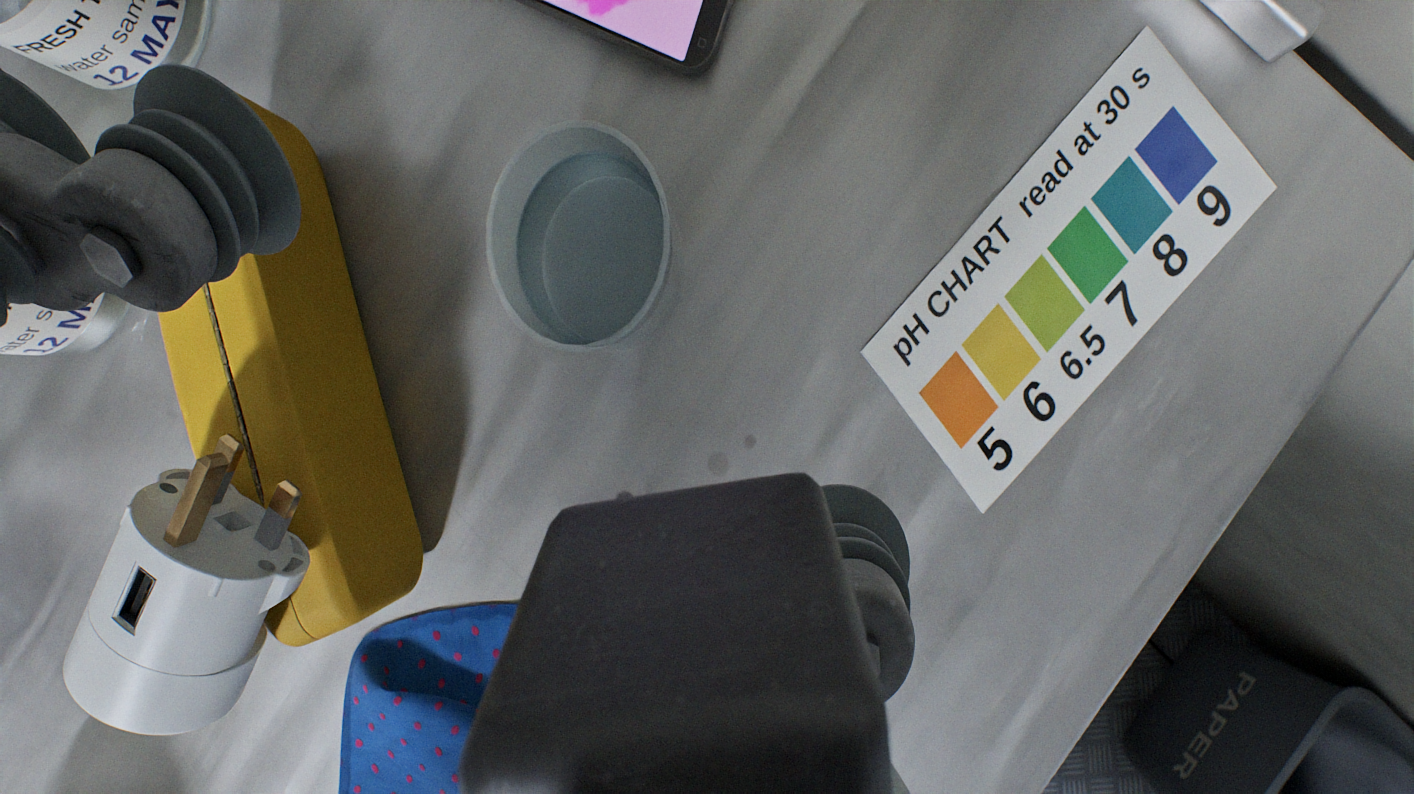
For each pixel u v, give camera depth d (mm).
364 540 259
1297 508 635
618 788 50
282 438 239
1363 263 271
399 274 302
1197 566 277
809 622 57
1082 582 279
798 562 65
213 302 241
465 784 51
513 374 298
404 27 302
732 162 291
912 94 285
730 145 291
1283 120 273
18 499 316
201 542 208
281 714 306
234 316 240
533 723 52
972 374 281
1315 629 847
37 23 250
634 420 294
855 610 60
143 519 201
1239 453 275
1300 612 842
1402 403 420
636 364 294
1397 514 516
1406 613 627
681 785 50
